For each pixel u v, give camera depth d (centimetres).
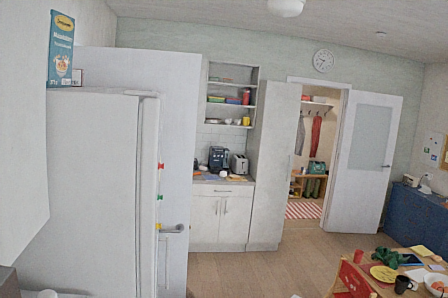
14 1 56.8
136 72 158.1
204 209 328.6
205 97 331.3
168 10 286.4
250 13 273.6
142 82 159.7
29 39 67.1
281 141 328.4
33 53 70.5
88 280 98.1
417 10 189.0
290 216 469.6
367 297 168.3
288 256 351.7
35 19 68.7
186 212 178.4
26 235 71.5
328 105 562.3
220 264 323.9
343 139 398.1
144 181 94.7
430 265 203.5
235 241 343.4
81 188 91.5
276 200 341.8
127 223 96.4
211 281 291.8
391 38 293.0
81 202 92.3
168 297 188.5
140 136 92.8
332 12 234.9
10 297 36.1
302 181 547.3
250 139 365.2
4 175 60.3
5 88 58.5
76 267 96.3
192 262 322.3
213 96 361.7
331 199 416.5
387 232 423.1
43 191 83.5
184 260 184.7
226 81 360.8
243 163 348.4
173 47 343.9
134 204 95.7
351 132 396.2
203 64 321.8
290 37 365.4
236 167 348.8
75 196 91.6
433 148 388.6
